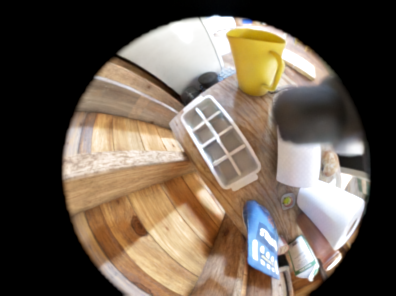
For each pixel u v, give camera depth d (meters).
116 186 0.117
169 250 0.192
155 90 0.498
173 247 0.211
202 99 0.242
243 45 0.053
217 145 0.291
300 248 0.187
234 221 0.315
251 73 0.132
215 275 0.166
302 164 0.135
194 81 0.804
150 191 0.273
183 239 0.263
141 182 0.202
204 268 0.214
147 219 0.205
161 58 0.291
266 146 0.255
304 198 0.198
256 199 0.284
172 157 0.253
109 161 0.081
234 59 0.111
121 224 0.124
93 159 0.051
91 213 0.055
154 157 0.189
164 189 0.336
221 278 0.147
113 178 0.096
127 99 0.200
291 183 0.157
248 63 0.101
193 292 0.103
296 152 0.143
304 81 0.537
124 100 0.190
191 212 0.389
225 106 0.266
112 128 0.194
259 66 0.099
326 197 0.110
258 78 0.142
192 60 0.479
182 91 0.870
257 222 0.178
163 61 0.336
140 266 0.087
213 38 0.238
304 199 0.197
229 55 0.770
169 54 0.290
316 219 0.121
